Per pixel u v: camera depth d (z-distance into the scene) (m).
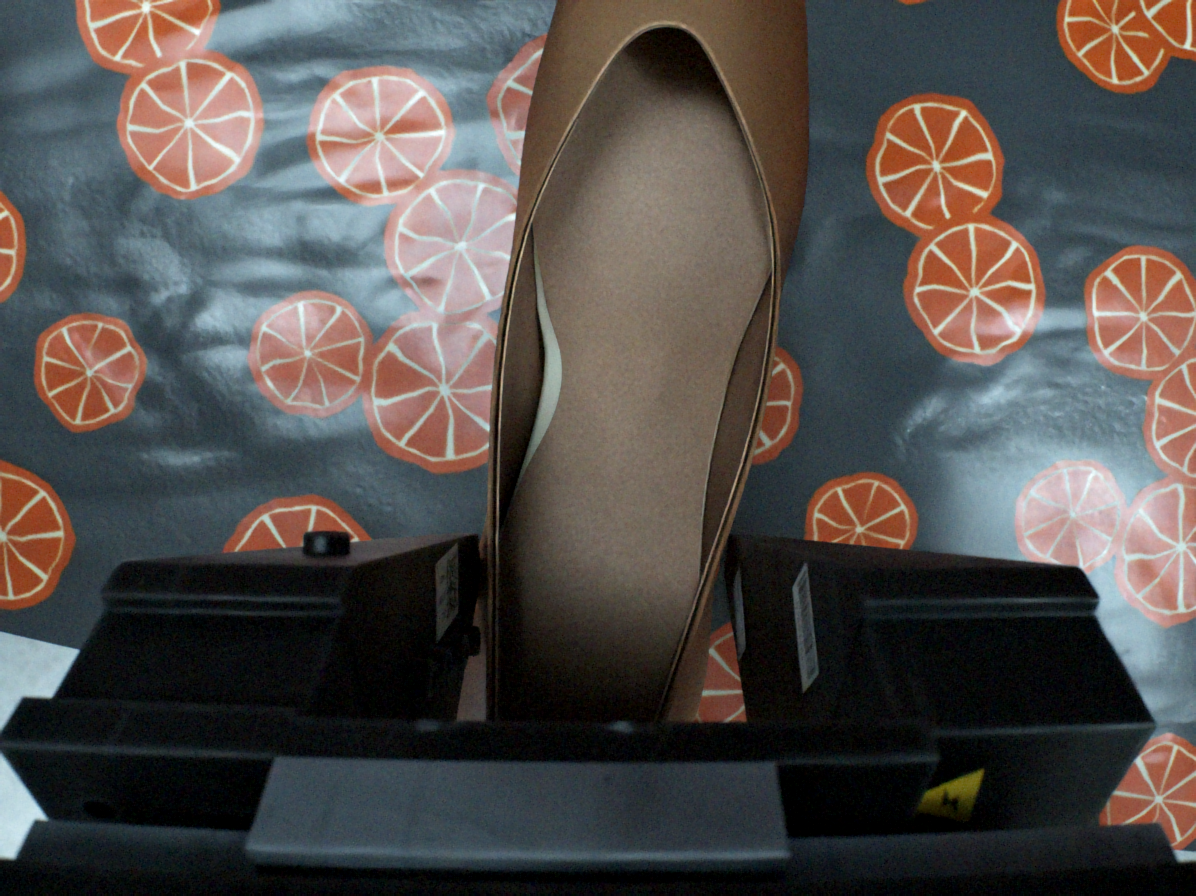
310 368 0.246
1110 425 0.251
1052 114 0.243
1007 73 0.242
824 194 0.244
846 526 0.252
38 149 0.239
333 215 0.242
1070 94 0.243
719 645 0.254
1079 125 0.244
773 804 0.065
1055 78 0.243
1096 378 0.250
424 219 0.243
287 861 0.062
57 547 0.248
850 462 0.250
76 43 0.237
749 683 0.149
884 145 0.243
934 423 0.250
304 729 0.070
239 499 0.248
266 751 0.068
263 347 0.245
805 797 0.071
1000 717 0.075
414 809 0.064
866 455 0.250
